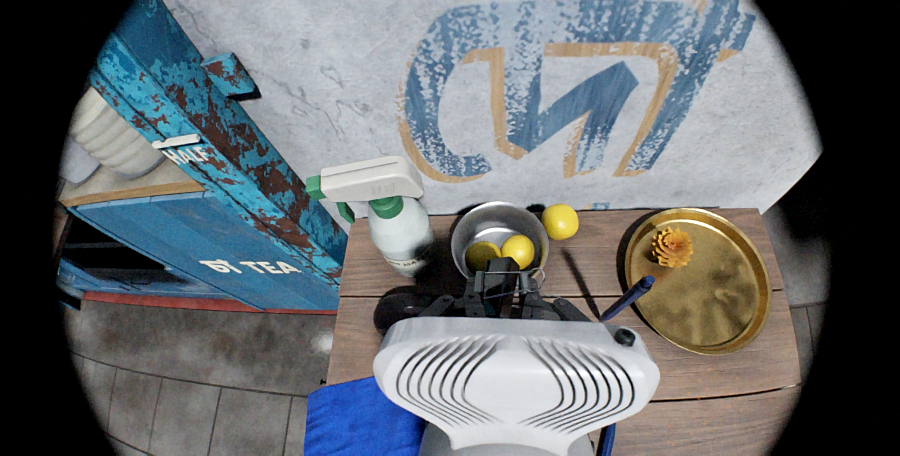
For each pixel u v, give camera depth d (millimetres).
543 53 282
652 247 385
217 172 347
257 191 379
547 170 427
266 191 391
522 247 383
